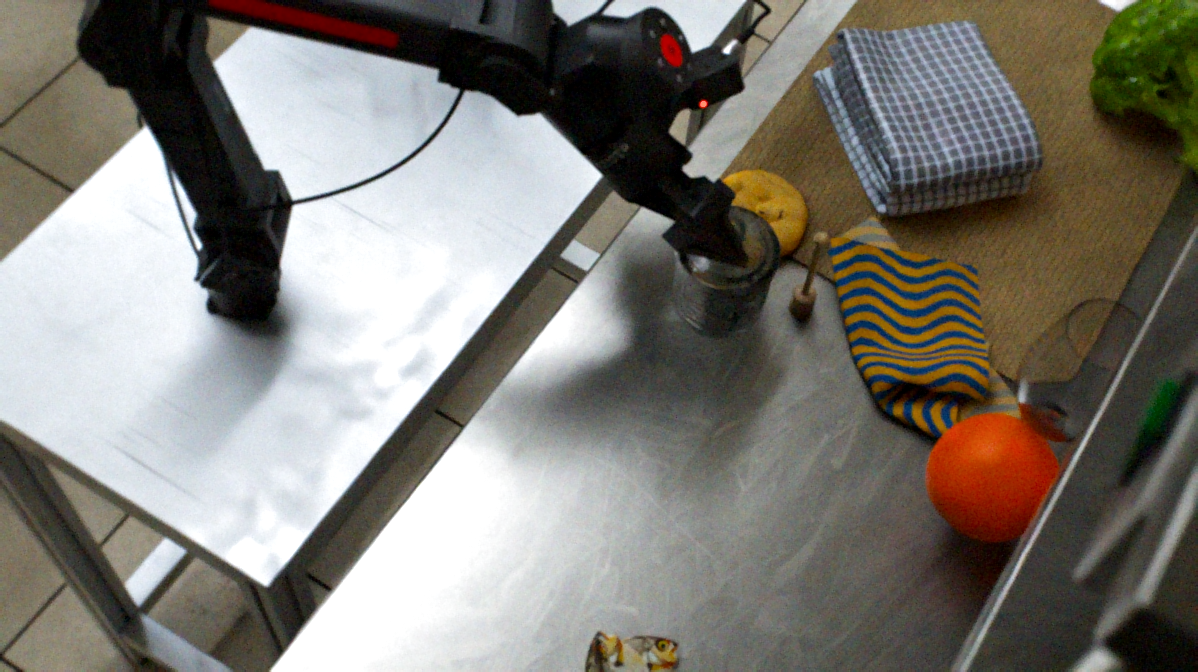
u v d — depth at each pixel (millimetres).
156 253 1354
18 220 2269
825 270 1296
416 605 1111
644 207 1204
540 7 1031
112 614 1795
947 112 1311
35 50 2429
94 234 1356
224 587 2022
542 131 1469
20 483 1469
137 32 984
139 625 1845
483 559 1135
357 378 1314
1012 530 1103
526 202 1426
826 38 1433
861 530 1181
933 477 1117
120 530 2045
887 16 1451
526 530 1150
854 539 1177
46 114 2370
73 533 1615
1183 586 373
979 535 1114
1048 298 1307
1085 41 1464
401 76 1484
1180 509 386
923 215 1337
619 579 1139
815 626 1138
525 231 1409
